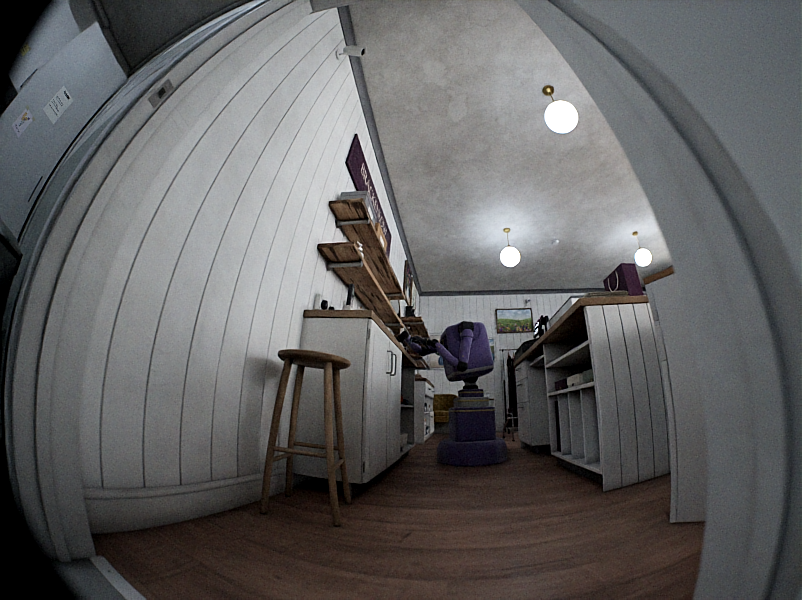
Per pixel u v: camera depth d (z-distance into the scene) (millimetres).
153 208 474
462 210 3633
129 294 408
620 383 1164
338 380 1103
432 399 4574
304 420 1150
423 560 536
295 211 1279
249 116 826
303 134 1272
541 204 3517
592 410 1319
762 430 128
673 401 655
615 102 358
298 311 1318
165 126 388
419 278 5407
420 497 1121
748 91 103
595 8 259
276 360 1093
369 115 2274
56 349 150
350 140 1962
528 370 2528
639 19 187
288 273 1232
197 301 663
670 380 688
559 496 1016
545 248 4492
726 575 97
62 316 170
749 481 129
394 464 1846
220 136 696
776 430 113
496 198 3426
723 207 187
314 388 1216
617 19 224
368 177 2410
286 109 1073
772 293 144
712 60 124
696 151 219
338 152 1761
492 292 5996
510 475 1522
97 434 236
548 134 2528
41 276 125
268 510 687
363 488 1175
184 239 604
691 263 250
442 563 523
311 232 1461
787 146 86
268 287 1067
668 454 1004
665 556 361
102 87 572
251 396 887
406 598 358
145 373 434
